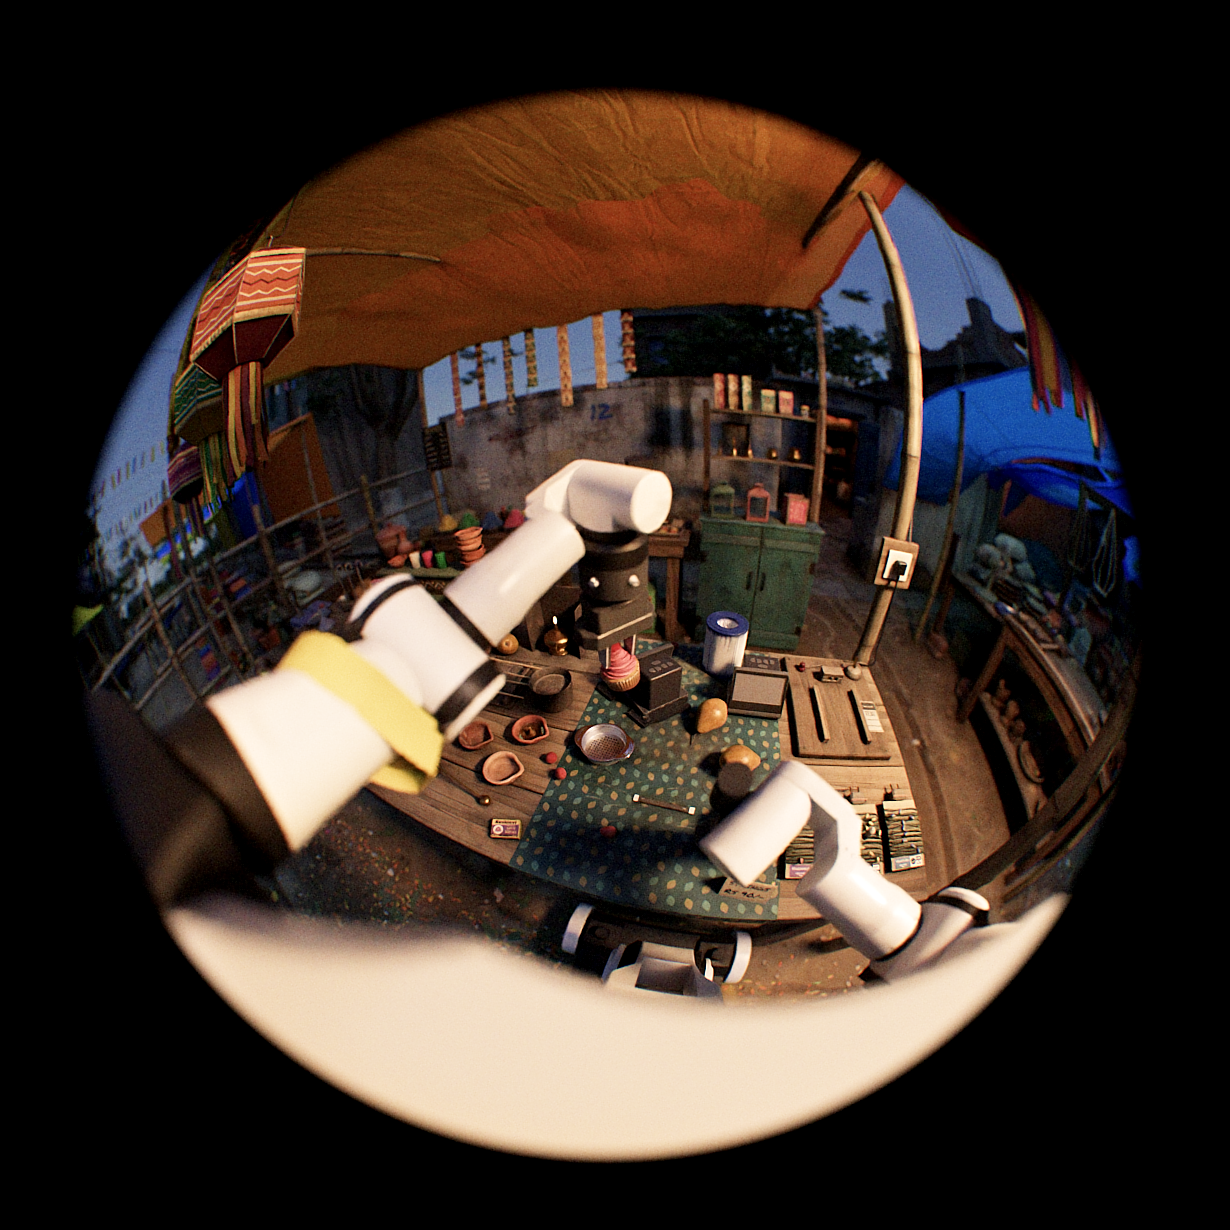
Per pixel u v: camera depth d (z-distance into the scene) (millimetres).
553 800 564
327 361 1147
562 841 493
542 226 555
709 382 2586
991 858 199
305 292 361
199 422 176
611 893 410
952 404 1197
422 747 192
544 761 643
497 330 1569
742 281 986
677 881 418
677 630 2482
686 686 805
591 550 371
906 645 2048
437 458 2481
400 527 2786
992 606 1184
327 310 581
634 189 361
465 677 233
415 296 810
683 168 229
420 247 476
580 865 454
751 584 1993
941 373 2027
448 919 862
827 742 585
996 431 1034
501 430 3408
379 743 165
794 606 1971
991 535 2052
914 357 404
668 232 619
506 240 602
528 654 957
